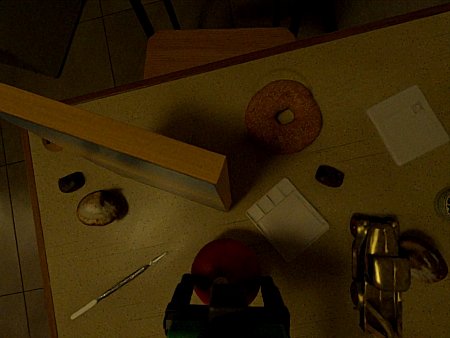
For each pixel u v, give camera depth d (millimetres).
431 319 297
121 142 136
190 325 175
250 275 262
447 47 314
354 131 318
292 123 305
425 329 297
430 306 298
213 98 338
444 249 300
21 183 1172
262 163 327
